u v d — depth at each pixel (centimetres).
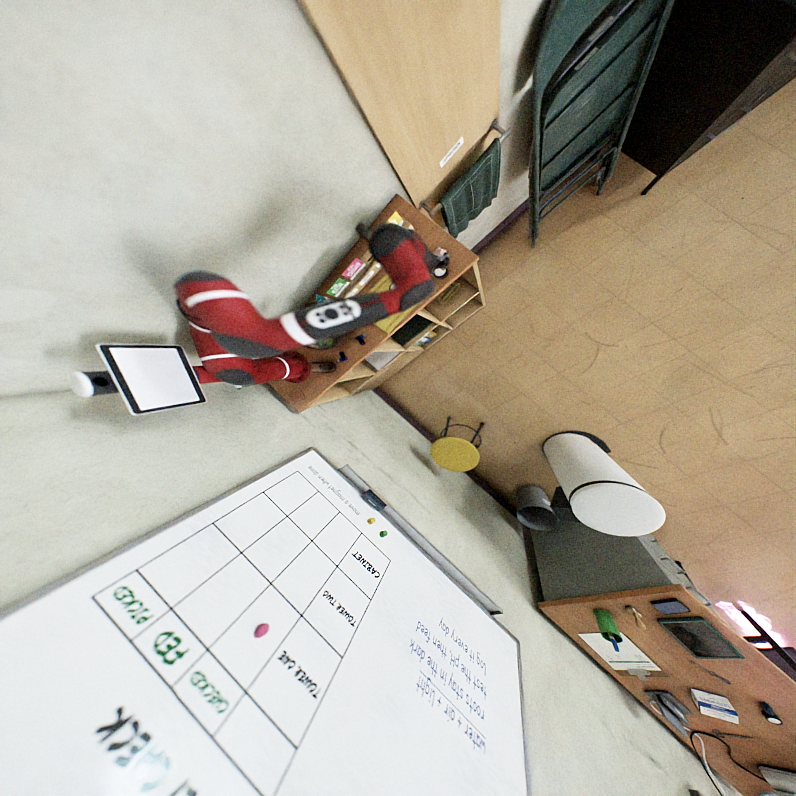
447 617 88.0
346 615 69.7
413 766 55.8
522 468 179.1
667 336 131.2
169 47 32.5
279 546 72.4
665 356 133.8
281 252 70.6
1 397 60.8
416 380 189.5
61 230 41.6
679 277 123.5
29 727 35.6
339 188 63.6
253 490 79.9
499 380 167.8
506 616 106.3
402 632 75.3
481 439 167.2
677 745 110.8
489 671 82.7
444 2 43.0
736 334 122.0
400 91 51.0
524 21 54.1
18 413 60.5
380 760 53.5
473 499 163.7
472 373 172.9
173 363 67.4
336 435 127.3
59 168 35.9
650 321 132.0
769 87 83.8
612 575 112.7
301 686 54.5
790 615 146.2
